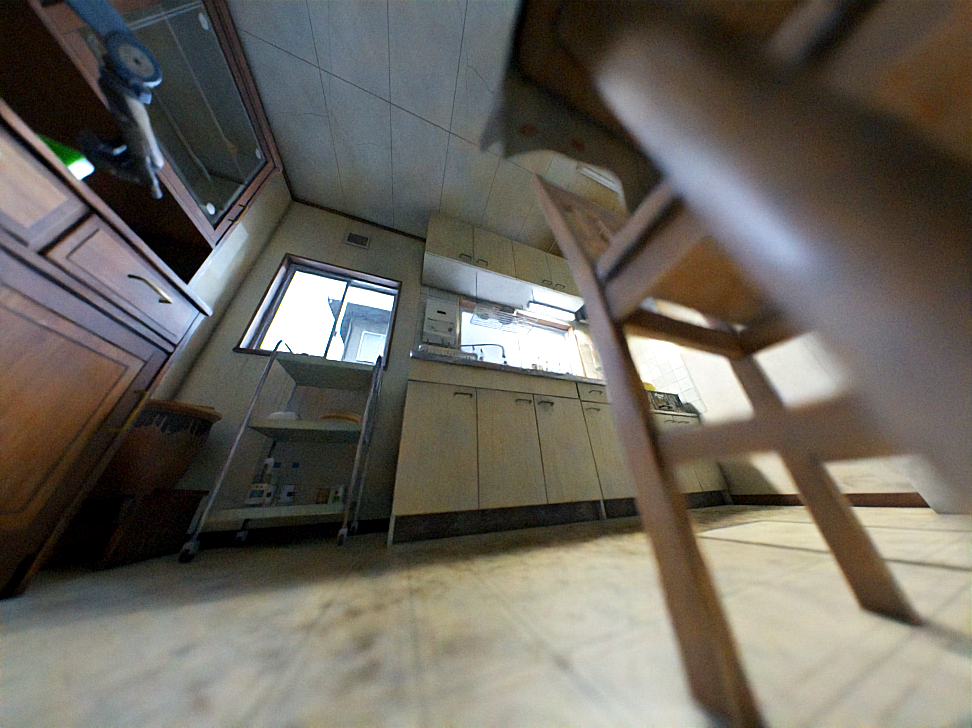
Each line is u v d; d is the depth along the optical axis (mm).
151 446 898
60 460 568
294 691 218
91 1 469
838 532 315
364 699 205
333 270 1919
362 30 1332
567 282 2432
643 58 164
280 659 264
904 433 65
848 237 77
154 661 272
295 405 1386
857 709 172
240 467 1184
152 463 895
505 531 1066
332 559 718
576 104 378
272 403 1349
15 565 525
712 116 119
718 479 1688
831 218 81
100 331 614
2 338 471
